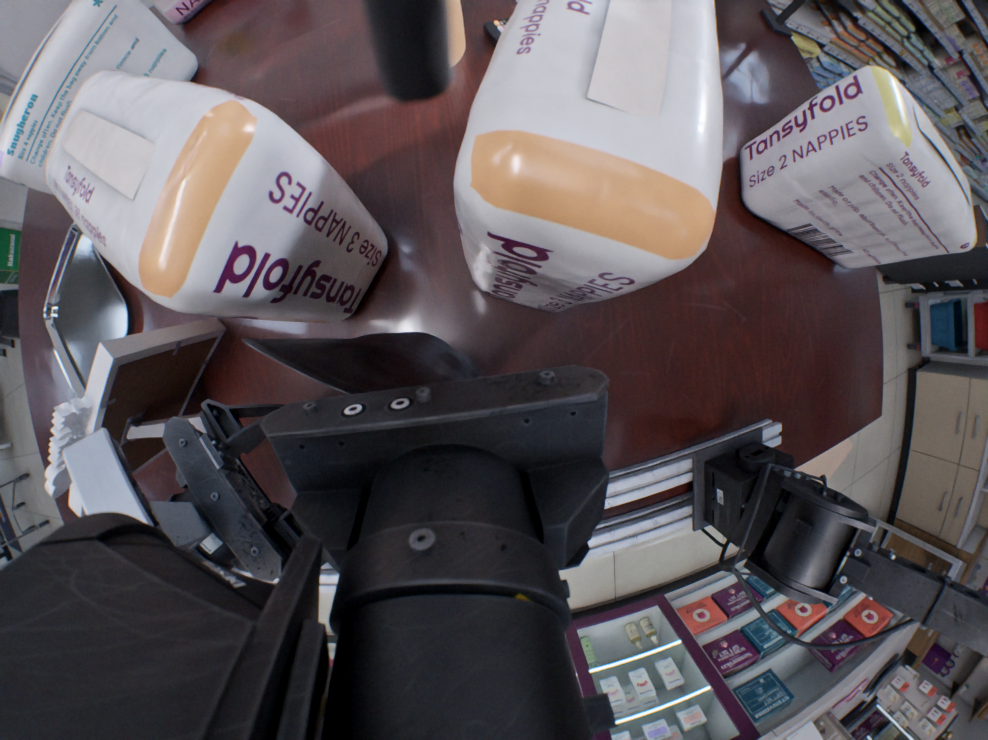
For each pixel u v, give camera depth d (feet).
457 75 1.021
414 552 0.203
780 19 0.915
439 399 0.314
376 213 1.068
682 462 1.090
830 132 0.552
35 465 3.604
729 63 1.030
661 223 0.333
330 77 0.996
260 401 1.113
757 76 1.038
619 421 1.166
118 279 1.024
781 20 0.916
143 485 1.125
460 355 1.125
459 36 0.904
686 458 1.103
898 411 4.227
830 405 1.212
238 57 0.943
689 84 0.300
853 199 0.639
